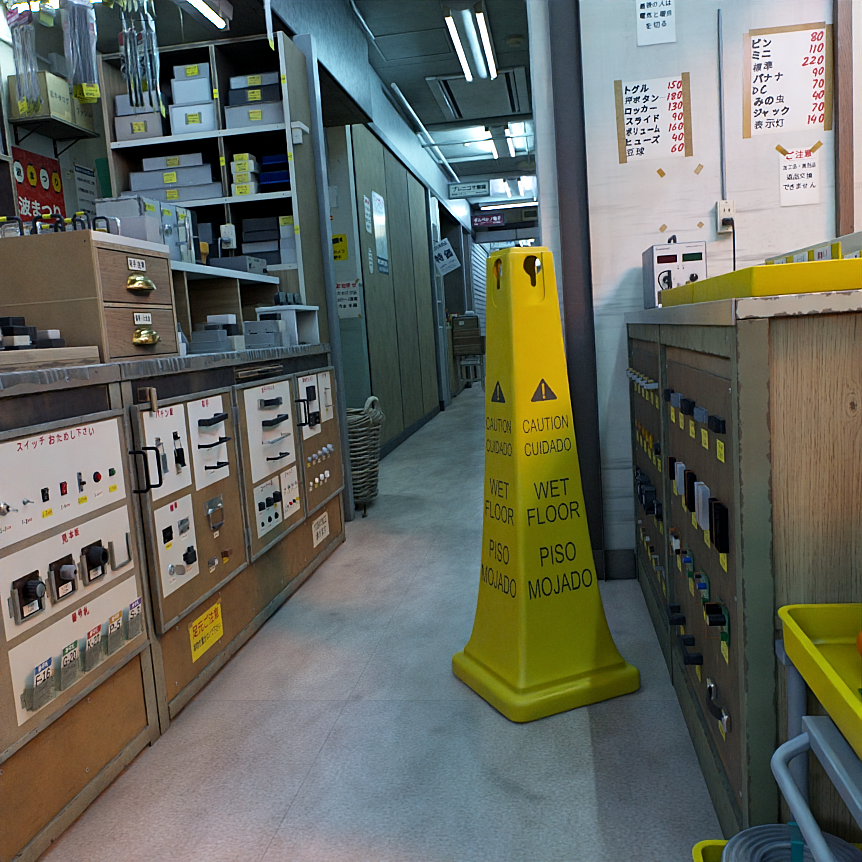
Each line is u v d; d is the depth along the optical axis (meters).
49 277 1.561
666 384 1.635
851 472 0.954
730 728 1.131
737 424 0.959
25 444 1.260
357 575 2.664
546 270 1.646
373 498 3.895
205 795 1.424
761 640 0.983
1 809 1.189
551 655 1.656
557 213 2.332
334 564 2.812
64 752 1.342
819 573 0.974
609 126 2.281
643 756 1.449
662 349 1.628
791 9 2.176
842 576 0.971
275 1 3.007
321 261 3.288
